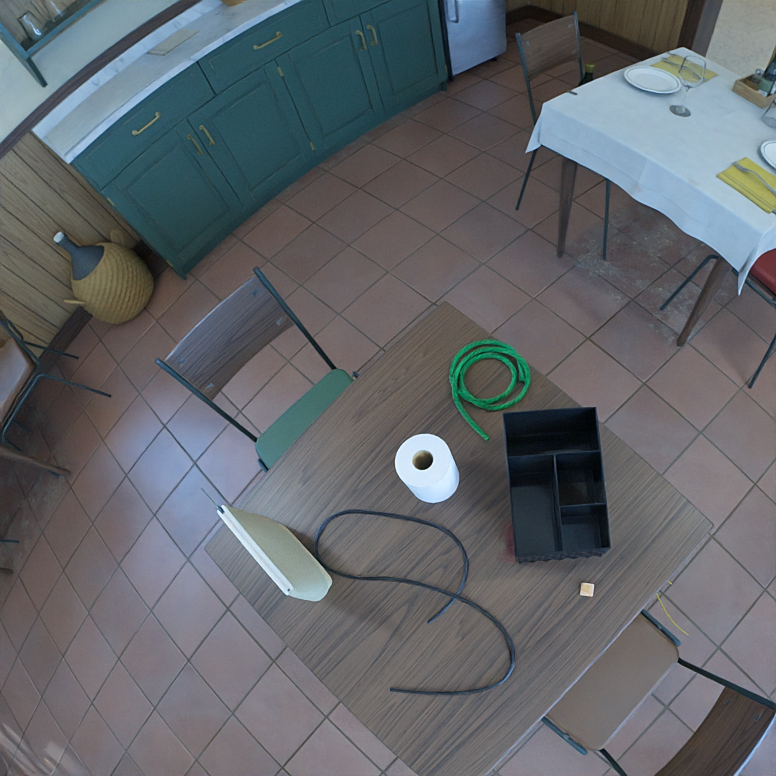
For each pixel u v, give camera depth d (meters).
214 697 1.620
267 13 0.883
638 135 0.995
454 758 0.885
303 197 1.775
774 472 1.701
